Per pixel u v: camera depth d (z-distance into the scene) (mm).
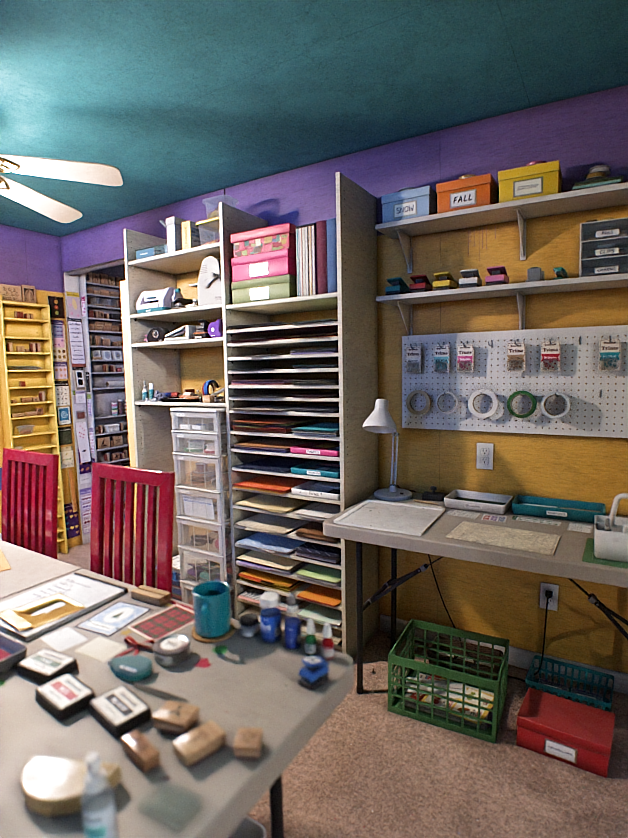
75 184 2545
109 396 3929
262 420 2362
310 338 2081
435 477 2226
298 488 2269
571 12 1331
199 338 2434
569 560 1415
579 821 1341
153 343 2588
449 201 1885
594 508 1853
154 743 737
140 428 2757
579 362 1851
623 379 1780
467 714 1769
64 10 1290
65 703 799
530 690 1770
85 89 1680
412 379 2209
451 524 1780
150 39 1432
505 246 1969
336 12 1341
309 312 2483
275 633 1015
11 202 2763
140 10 1308
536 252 1912
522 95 1776
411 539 1653
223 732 727
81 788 617
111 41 1432
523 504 1855
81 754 713
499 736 1694
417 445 2256
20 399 3317
